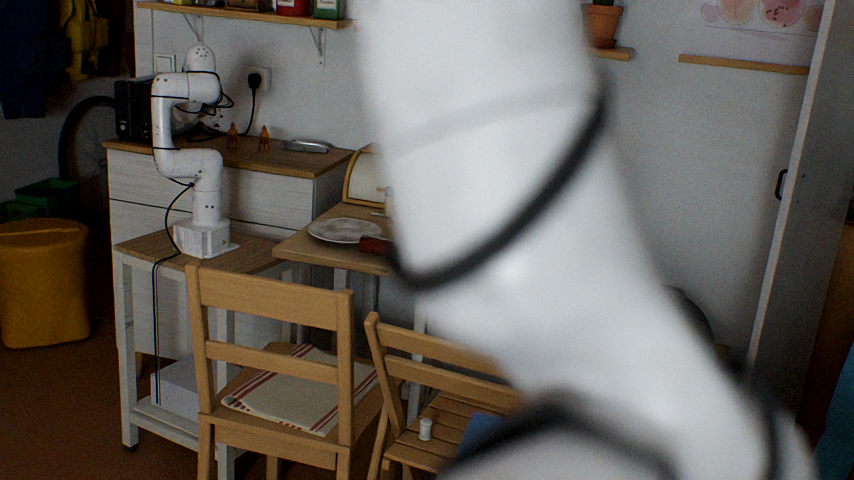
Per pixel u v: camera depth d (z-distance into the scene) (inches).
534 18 13.58
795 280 86.43
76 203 153.04
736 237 99.42
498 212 13.20
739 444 14.46
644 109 97.98
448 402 80.24
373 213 96.93
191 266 68.29
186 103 91.57
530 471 13.06
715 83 95.06
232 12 100.70
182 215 103.17
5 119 144.99
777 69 92.37
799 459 15.87
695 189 99.08
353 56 105.64
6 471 93.22
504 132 13.24
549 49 13.64
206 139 107.16
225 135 110.80
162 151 85.60
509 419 14.68
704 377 14.28
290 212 99.00
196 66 86.88
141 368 114.80
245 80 110.60
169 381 95.35
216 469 96.63
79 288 122.55
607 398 14.84
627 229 13.80
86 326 123.85
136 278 107.83
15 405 106.07
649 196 100.78
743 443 14.51
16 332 118.97
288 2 100.16
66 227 122.99
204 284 68.89
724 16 92.48
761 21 91.63
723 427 14.37
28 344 119.95
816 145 79.25
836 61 76.88
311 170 97.17
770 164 96.00
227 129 113.42
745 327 102.28
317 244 86.16
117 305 92.74
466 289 13.49
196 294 69.25
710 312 102.90
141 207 104.44
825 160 82.85
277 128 111.38
